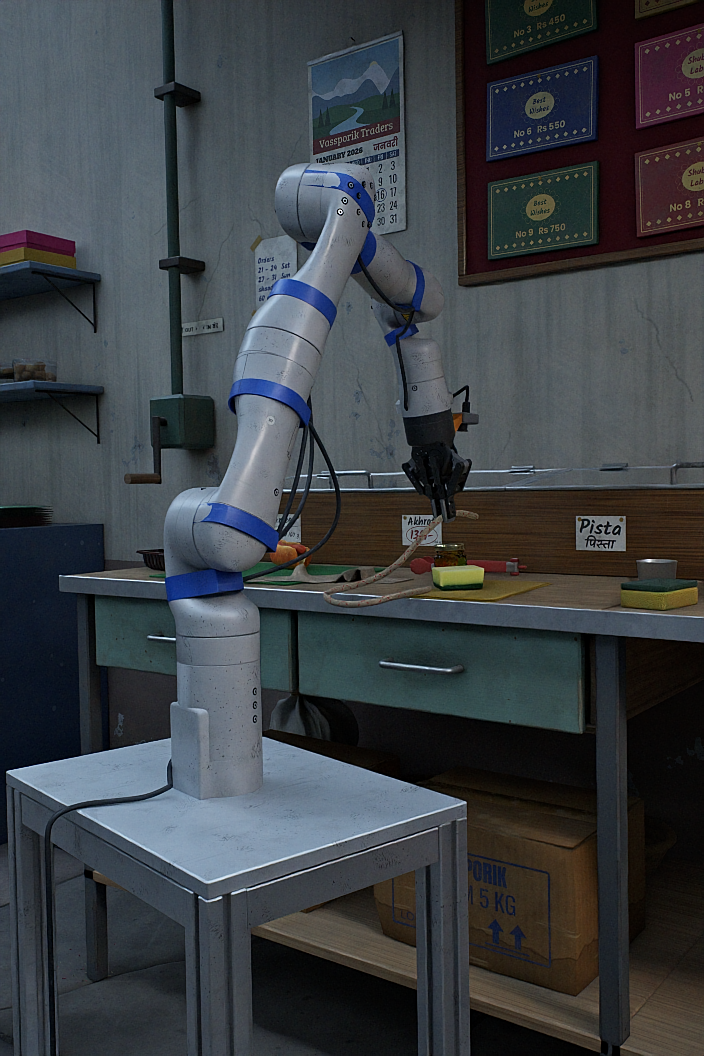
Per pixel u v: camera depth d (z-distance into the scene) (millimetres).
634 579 1696
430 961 1055
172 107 2675
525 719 1404
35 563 2846
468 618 1421
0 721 2761
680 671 1634
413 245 2348
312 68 2492
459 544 1673
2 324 3301
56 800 1086
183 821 1006
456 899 1047
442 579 1549
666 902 1786
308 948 1661
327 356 2511
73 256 3008
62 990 1969
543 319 2160
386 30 2366
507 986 1501
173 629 1817
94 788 1121
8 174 3246
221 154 2693
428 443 1512
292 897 911
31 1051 1184
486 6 2181
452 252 2287
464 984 1053
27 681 2829
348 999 1912
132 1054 1741
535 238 2135
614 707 1327
